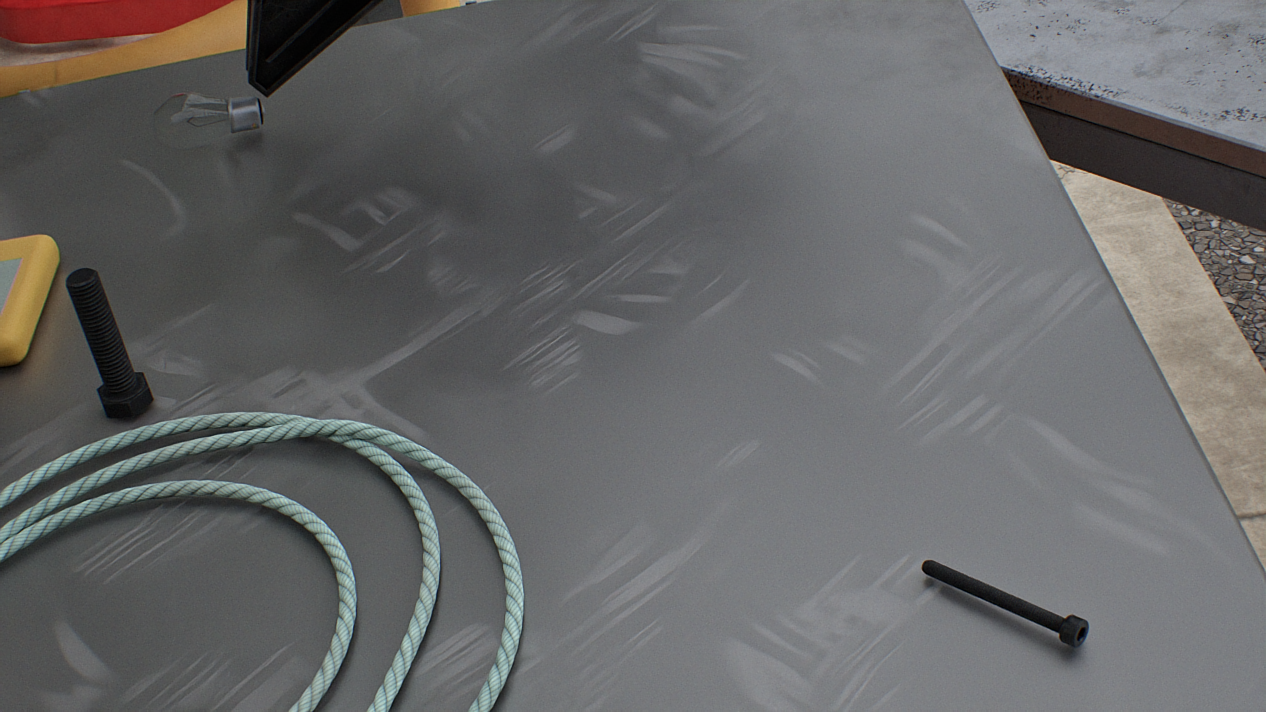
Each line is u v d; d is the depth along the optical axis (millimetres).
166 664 592
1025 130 757
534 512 623
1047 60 919
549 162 791
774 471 621
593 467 636
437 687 568
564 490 629
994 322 664
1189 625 542
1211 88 879
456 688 566
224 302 746
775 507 607
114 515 653
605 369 676
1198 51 906
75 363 729
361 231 771
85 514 649
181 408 696
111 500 650
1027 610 547
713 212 744
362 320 722
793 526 599
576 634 577
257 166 825
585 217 755
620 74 840
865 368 655
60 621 615
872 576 577
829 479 614
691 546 599
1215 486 585
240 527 639
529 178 784
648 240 735
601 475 632
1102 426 614
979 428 622
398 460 654
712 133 790
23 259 764
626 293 710
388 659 580
